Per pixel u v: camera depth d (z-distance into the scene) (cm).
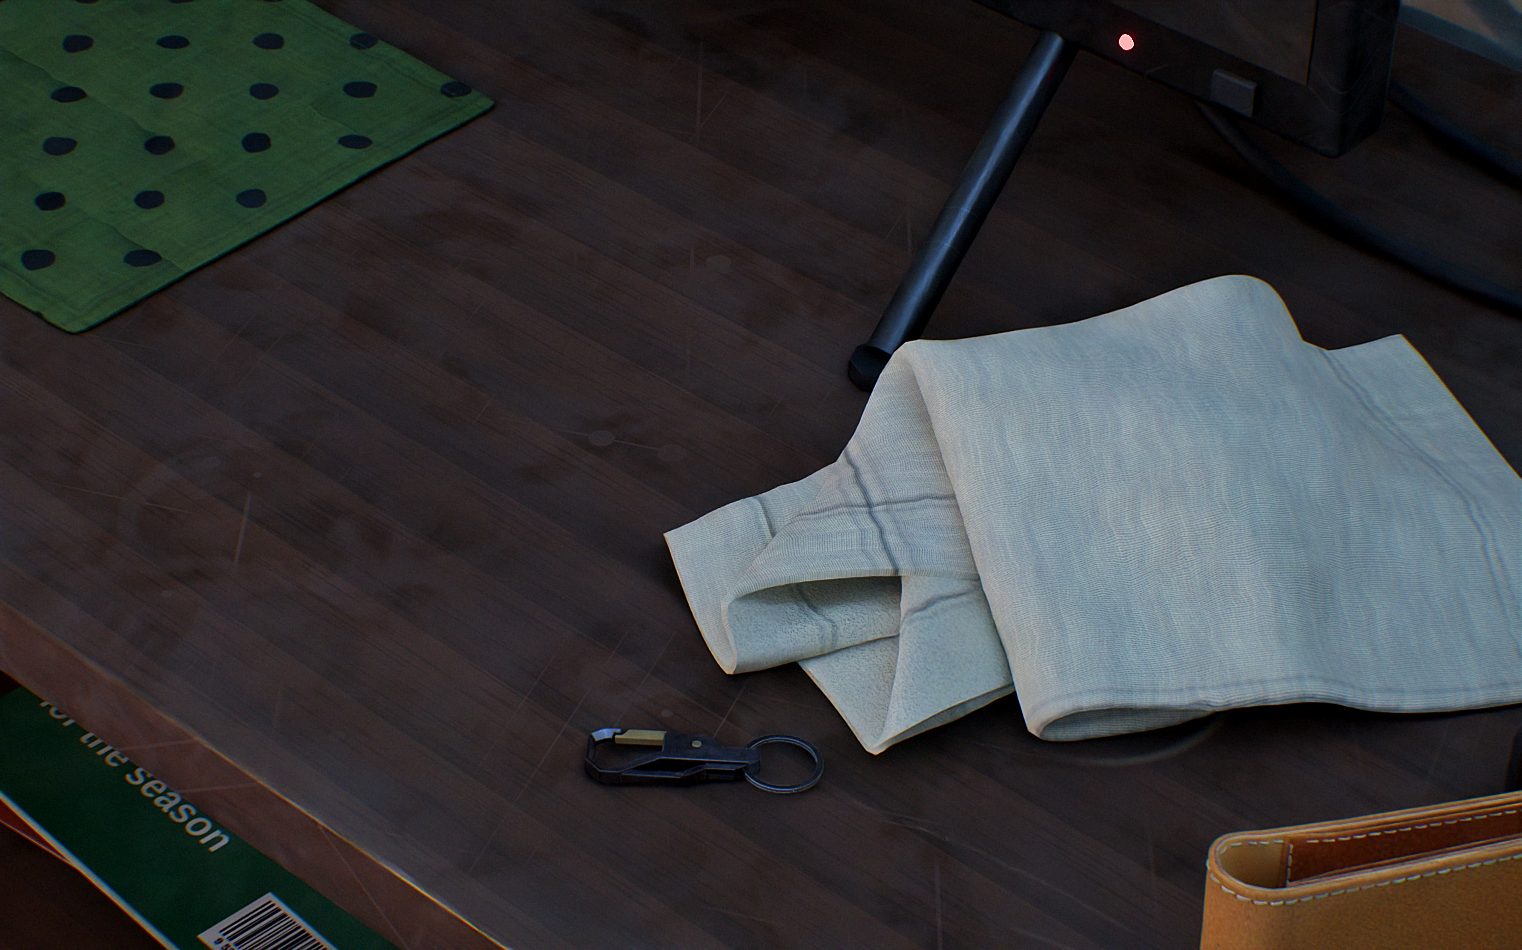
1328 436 82.8
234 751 78.2
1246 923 63.5
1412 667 80.0
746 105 100.0
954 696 78.3
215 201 95.5
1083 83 101.2
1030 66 91.3
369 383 89.2
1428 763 78.4
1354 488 82.3
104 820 116.5
